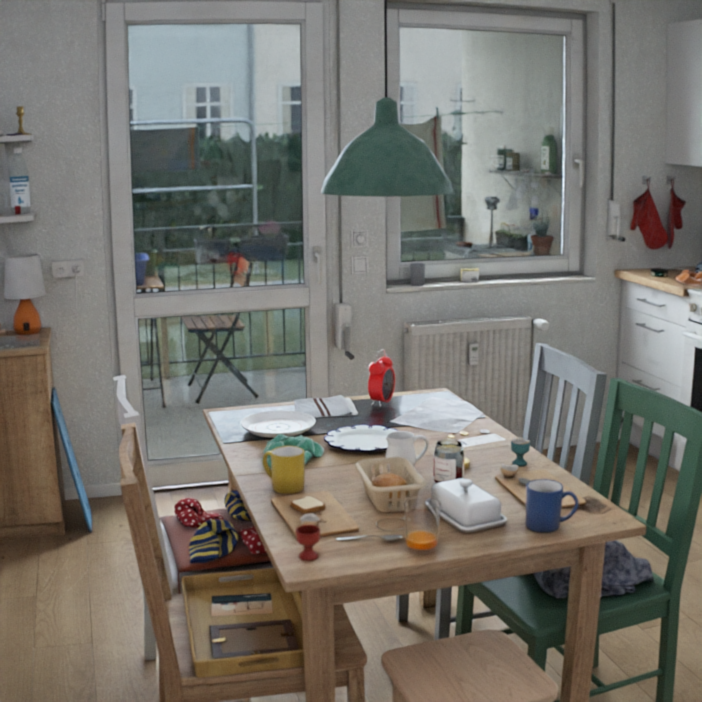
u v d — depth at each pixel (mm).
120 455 1958
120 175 3823
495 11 4275
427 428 2667
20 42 3602
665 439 2343
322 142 4039
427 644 2075
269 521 2033
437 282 4455
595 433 2623
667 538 2297
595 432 2622
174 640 2071
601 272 4593
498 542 1913
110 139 3779
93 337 3954
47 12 3606
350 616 3072
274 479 2193
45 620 2998
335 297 4227
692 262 4742
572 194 4568
